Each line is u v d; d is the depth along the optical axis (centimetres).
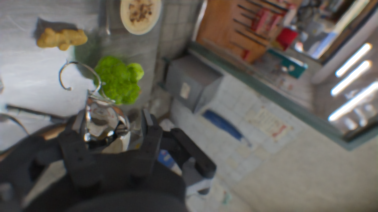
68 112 49.2
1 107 35.2
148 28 46.9
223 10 245.9
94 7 37.3
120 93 43.5
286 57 746.5
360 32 618.4
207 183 11.6
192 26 210.8
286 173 215.2
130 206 5.6
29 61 34.1
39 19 31.3
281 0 283.5
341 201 184.8
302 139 183.6
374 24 585.9
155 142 12.3
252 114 210.8
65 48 35.9
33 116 40.1
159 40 180.0
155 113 282.9
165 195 6.8
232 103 223.2
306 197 211.3
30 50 33.1
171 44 200.6
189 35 218.1
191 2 181.6
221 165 292.9
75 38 35.8
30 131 43.6
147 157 10.7
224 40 319.1
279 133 197.9
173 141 14.9
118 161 10.7
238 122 230.1
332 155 170.9
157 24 55.1
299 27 792.8
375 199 161.3
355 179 166.5
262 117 203.4
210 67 216.2
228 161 276.8
